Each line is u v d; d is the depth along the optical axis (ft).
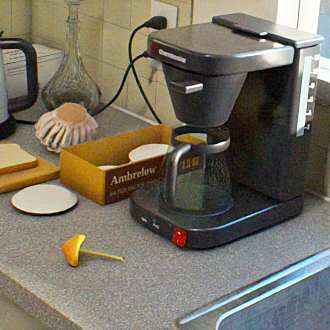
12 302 4.604
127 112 6.766
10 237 4.696
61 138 5.772
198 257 4.678
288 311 4.532
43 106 6.733
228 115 4.840
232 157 5.312
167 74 4.685
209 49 4.571
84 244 4.698
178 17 6.216
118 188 5.214
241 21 5.147
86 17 6.934
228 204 5.009
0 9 7.213
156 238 4.840
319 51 4.988
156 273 4.476
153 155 5.610
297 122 5.009
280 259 4.742
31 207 4.952
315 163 5.578
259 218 4.979
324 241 4.995
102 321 4.016
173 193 4.684
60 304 4.119
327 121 5.456
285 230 5.083
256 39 4.872
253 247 4.845
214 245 4.751
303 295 4.605
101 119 6.576
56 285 4.276
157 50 4.678
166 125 5.921
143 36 6.506
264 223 5.027
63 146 5.730
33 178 5.331
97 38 6.883
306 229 5.121
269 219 5.053
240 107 5.197
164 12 6.283
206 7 6.049
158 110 6.528
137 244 4.753
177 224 4.735
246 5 5.793
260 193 5.214
